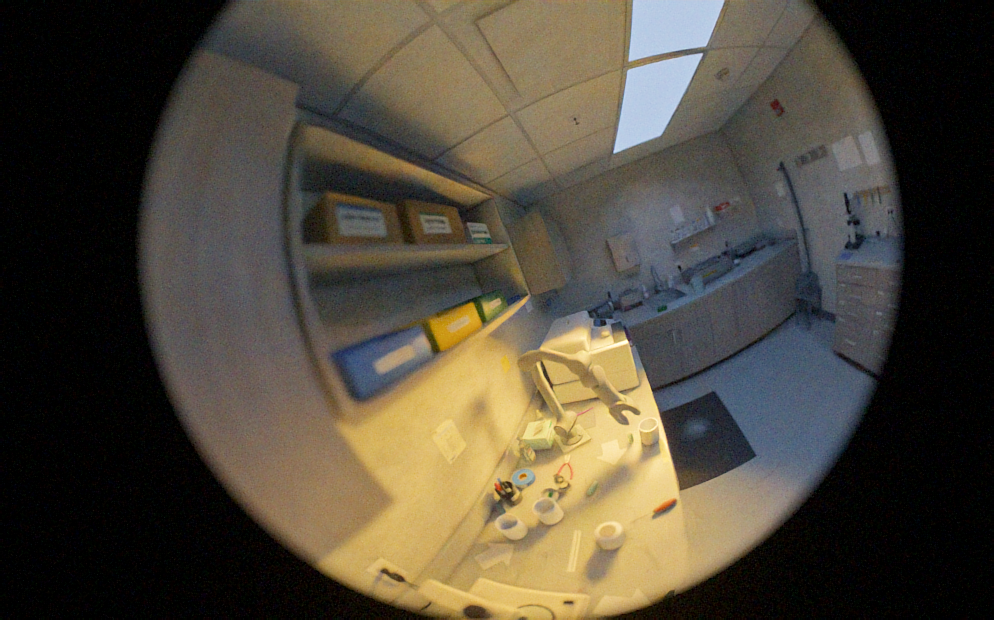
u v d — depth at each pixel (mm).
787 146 921
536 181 2016
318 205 315
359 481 103
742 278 1423
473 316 621
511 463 653
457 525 299
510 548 234
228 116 71
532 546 236
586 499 395
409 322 616
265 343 103
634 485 379
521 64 670
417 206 580
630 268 2303
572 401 1031
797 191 983
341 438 123
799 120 634
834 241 582
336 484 80
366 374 271
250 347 86
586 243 2505
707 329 1539
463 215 1121
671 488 294
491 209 1071
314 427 106
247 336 87
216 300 64
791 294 1162
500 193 1987
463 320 574
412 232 535
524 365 791
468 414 655
